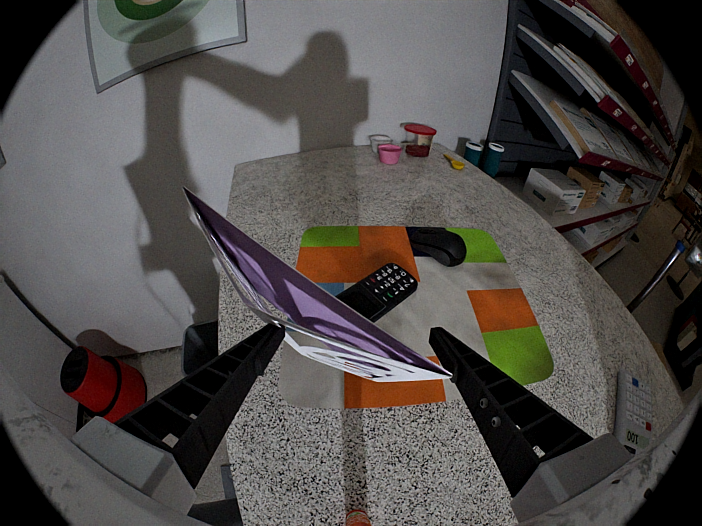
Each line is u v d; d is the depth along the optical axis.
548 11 0.421
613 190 0.950
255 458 0.192
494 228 0.453
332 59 0.549
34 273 0.537
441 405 0.232
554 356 0.256
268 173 0.616
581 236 1.256
